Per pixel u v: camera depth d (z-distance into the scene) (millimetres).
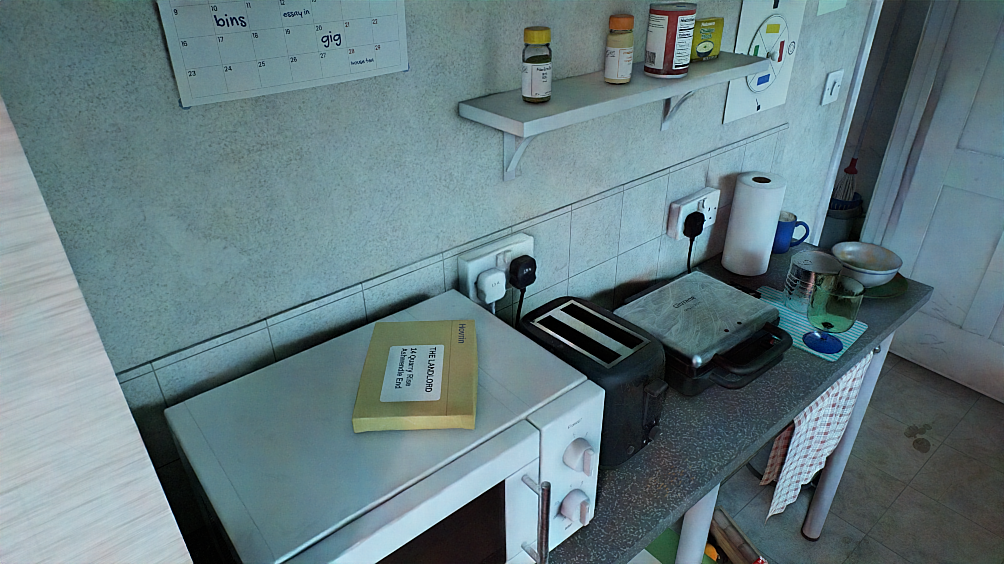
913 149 2458
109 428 317
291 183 829
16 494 300
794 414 1158
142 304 766
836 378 1246
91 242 704
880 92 3396
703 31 1136
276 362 911
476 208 1056
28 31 599
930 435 2321
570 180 1180
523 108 906
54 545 322
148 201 726
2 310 267
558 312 1078
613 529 923
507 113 885
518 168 1082
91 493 324
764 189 1438
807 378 1210
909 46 3220
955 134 2292
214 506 651
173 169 730
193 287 799
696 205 1423
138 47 661
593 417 807
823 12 1533
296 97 789
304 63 771
